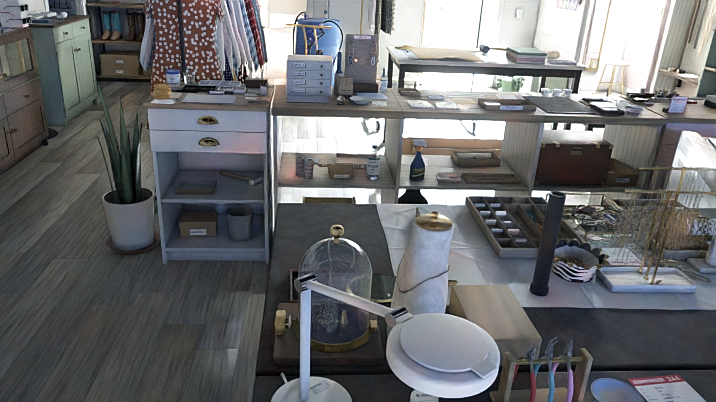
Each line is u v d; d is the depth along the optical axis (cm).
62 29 519.0
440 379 59.4
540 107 300.6
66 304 271.8
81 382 224.1
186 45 345.3
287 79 298.7
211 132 282.6
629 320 122.7
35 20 502.2
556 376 104.7
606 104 304.8
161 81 353.1
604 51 786.8
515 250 144.4
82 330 254.2
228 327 261.2
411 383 60.6
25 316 261.7
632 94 336.5
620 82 796.3
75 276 295.0
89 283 289.5
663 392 102.0
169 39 343.9
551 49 717.1
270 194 321.8
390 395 98.1
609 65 795.0
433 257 102.4
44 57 508.2
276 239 149.6
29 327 254.4
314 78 299.6
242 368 236.0
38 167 434.2
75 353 239.7
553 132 319.1
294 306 118.1
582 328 119.2
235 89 306.6
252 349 247.6
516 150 323.7
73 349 242.0
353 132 560.3
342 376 101.9
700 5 632.3
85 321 260.3
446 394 59.5
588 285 135.4
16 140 428.4
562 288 133.6
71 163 445.3
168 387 223.8
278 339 107.8
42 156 456.7
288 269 135.7
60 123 531.8
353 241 150.6
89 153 468.4
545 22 736.6
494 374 61.6
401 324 67.7
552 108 299.6
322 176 305.2
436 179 309.2
